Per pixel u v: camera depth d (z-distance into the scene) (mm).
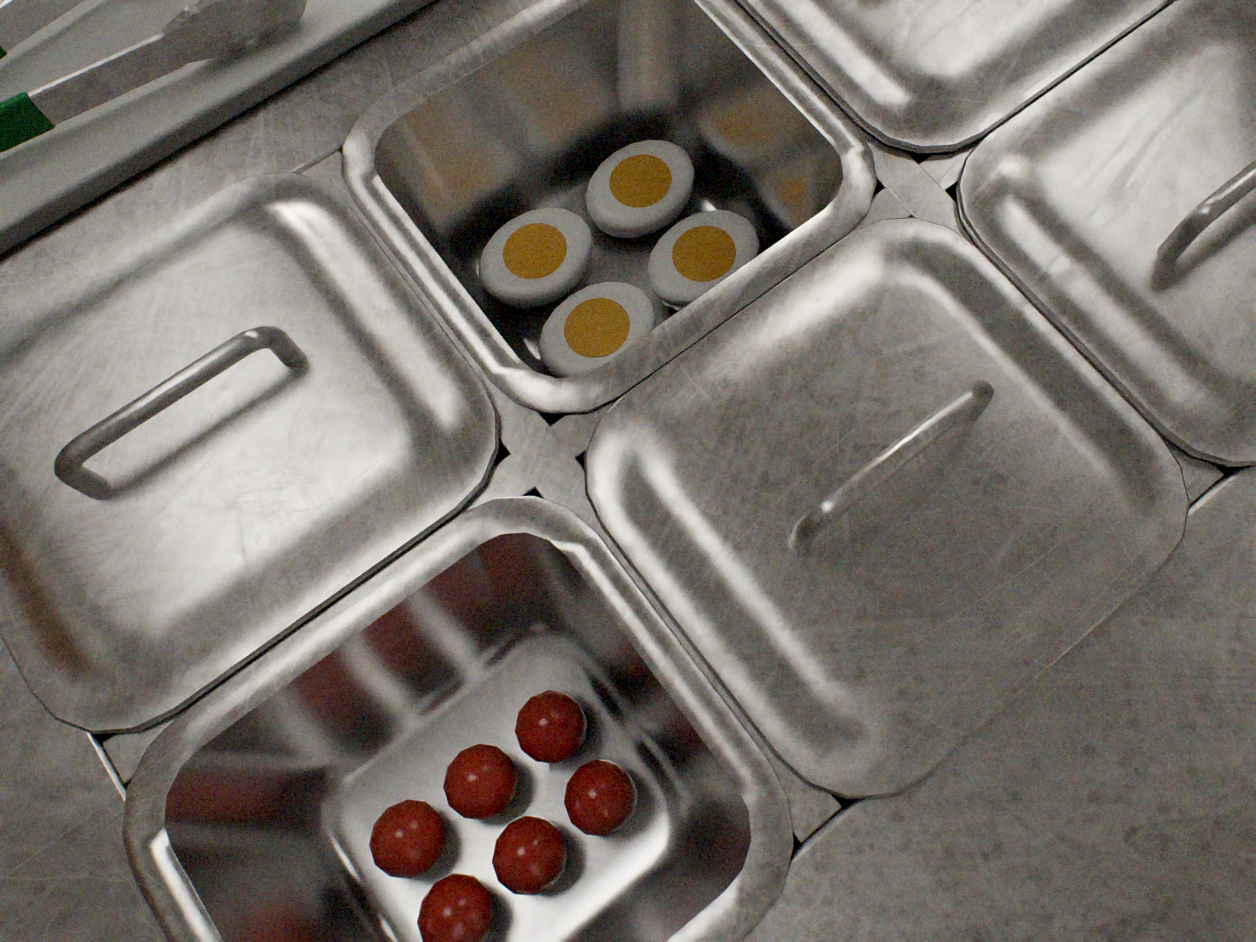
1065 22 455
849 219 428
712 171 536
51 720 362
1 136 411
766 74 452
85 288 413
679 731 385
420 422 390
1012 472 383
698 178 546
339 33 447
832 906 343
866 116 442
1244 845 349
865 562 372
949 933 340
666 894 399
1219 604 377
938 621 365
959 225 430
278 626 368
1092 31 458
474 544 381
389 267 417
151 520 376
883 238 422
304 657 367
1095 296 410
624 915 420
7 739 360
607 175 522
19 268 422
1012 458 385
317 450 385
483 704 457
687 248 507
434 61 457
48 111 414
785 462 384
